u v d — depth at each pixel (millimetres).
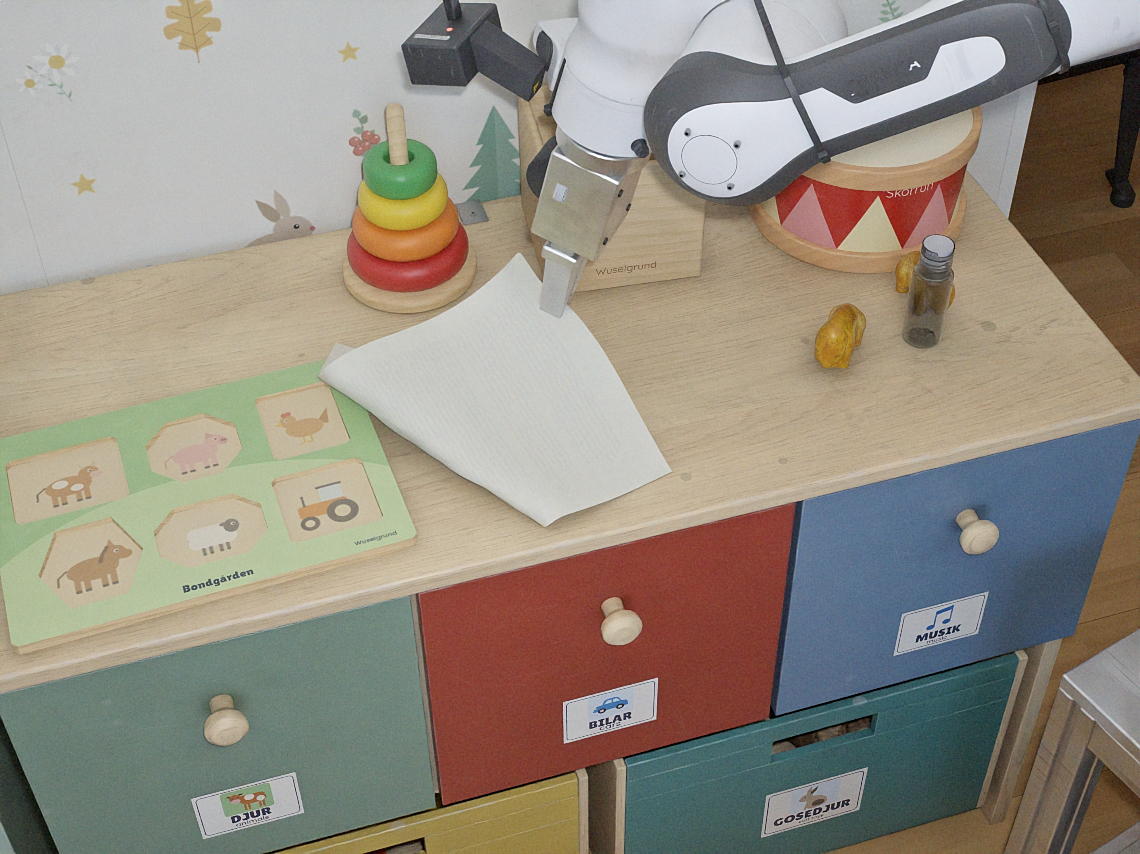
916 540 1377
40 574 1210
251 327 1420
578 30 1092
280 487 1276
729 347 1394
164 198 1460
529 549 1233
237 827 1360
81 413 1344
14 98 1352
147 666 1194
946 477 1330
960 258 1478
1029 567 1456
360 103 1455
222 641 1200
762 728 1541
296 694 1267
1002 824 1813
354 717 1308
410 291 1421
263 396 1343
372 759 1354
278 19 1376
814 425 1325
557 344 1306
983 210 1529
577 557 1258
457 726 1358
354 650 1252
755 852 1696
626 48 1060
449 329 1325
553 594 1279
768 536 1312
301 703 1276
